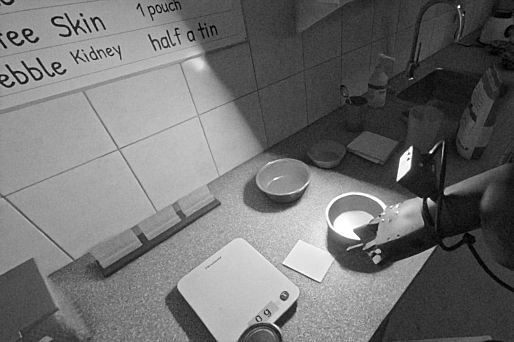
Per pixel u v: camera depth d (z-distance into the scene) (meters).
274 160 0.937
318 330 0.536
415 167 0.396
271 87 0.892
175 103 0.690
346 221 0.731
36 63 0.477
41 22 0.462
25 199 0.556
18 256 0.588
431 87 1.548
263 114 0.916
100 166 0.627
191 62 0.676
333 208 0.724
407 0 1.247
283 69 0.897
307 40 0.918
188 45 0.641
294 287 0.584
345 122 1.108
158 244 0.692
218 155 0.853
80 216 0.641
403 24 1.308
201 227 0.732
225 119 0.817
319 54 0.987
